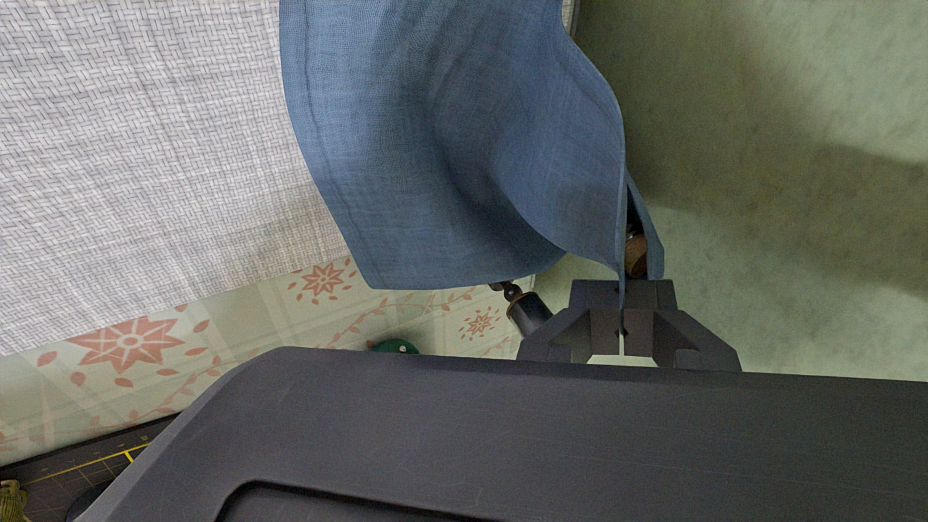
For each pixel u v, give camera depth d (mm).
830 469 71
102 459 233
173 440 93
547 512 72
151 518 80
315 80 166
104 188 158
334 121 174
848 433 75
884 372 158
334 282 238
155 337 207
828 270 165
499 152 204
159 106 150
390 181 185
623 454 79
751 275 194
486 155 214
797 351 185
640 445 80
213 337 223
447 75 192
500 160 203
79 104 140
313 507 83
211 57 149
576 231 176
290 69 161
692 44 186
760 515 67
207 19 142
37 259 161
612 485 74
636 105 223
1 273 159
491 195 241
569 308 130
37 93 134
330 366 112
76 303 178
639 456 78
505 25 190
